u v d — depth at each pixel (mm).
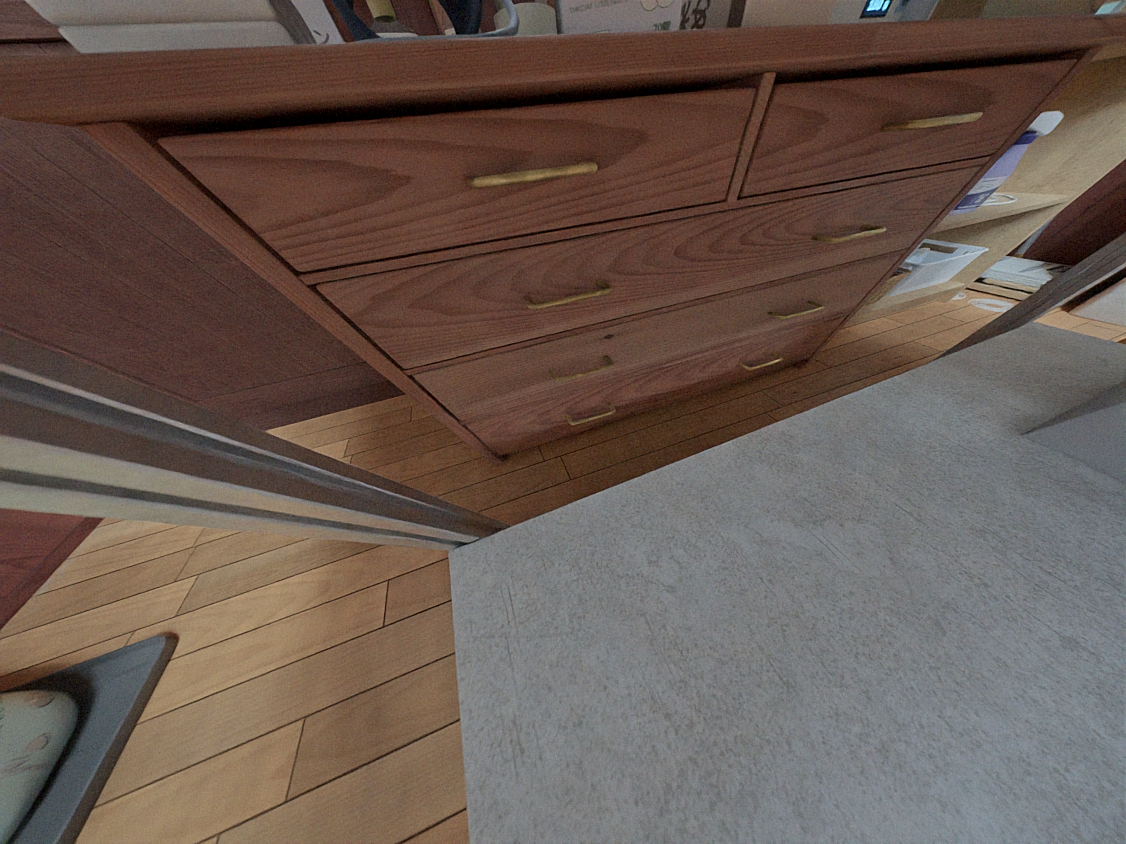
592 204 272
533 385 466
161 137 175
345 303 268
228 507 147
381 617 463
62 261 518
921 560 302
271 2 167
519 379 442
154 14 154
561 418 587
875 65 268
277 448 161
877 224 433
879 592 285
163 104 145
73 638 480
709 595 296
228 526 153
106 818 336
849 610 277
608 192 268
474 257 276
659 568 318
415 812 320
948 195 435
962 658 246
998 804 194
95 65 131
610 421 736
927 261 1020
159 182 176
